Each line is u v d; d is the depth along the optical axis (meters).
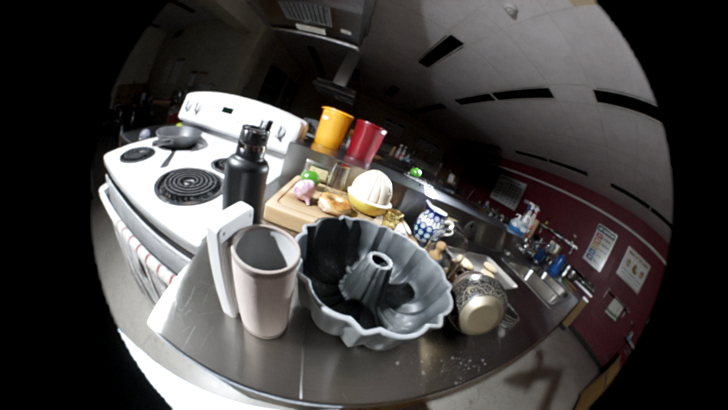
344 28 0.738
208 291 0.149
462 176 7.122
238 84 1.937
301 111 5.743
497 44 1.089
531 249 0.979
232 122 0.540
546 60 0.813
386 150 6.883
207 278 0.164
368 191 0.507
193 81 1.518
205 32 1.100
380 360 0.190
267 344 0.144
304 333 0.187
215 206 0.301
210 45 1.336
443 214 0.670
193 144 0.442
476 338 0.276
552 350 1.066
